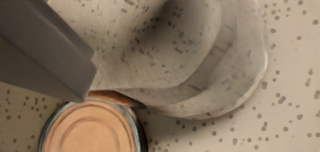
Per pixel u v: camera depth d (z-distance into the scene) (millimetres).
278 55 141
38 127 170
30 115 172
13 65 67
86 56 72
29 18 59
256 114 141
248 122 142
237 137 142
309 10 139
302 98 137
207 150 145
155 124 153
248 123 141
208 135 146
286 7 142
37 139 169
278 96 139
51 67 64
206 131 146
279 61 141
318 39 137
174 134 150
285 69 140
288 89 138
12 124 174
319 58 136
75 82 69
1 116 177
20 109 174
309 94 136
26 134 171
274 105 139
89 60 71
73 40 69
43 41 62
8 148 173
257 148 139
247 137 141
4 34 56
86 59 70
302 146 135
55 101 169
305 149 134
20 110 174
